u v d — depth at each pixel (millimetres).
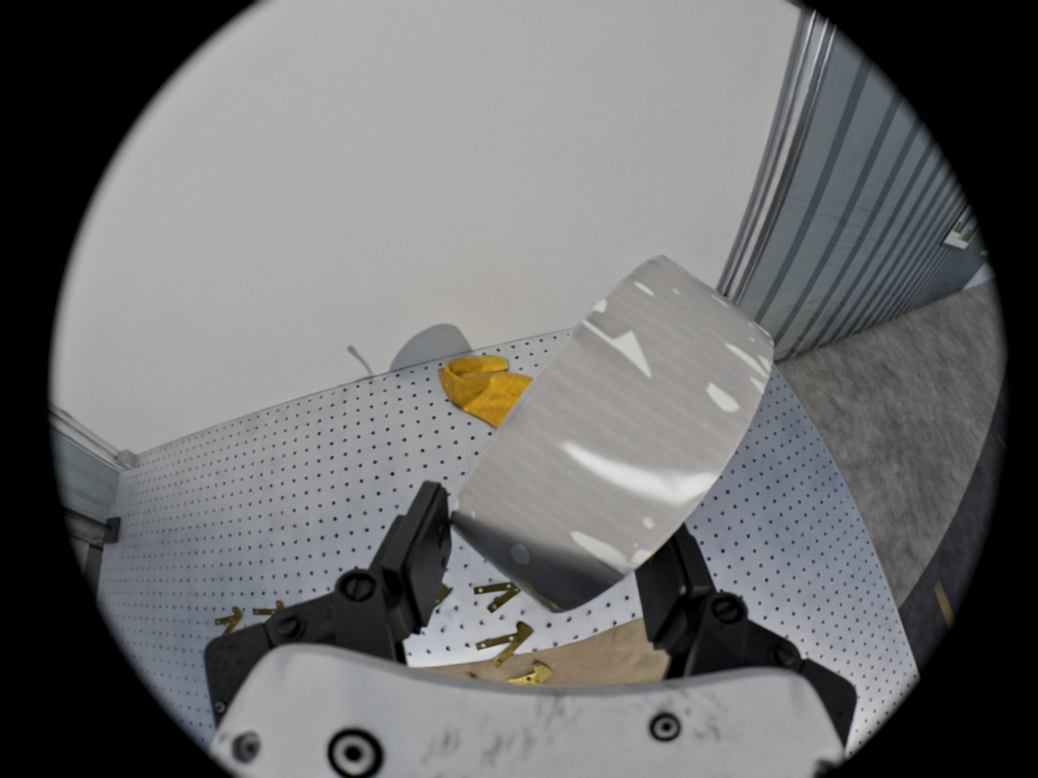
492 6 181
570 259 494
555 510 82
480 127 300
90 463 571
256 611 327
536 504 83
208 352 382
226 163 210
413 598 76
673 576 77
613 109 309
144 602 278
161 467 440
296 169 260
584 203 419
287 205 289
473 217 395
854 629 285
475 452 489
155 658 229
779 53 225
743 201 460
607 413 78
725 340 83
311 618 59
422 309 489
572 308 580
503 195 381
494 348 595
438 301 487
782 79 261
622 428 77
